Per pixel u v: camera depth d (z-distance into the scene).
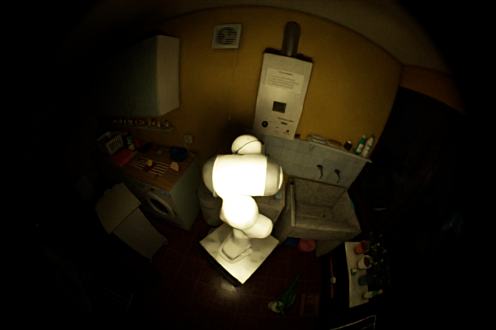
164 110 1.015
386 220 0.707
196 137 1.423
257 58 0.853
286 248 1.615
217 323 0.776
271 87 0.802
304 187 1.488
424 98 0.317
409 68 0.363
